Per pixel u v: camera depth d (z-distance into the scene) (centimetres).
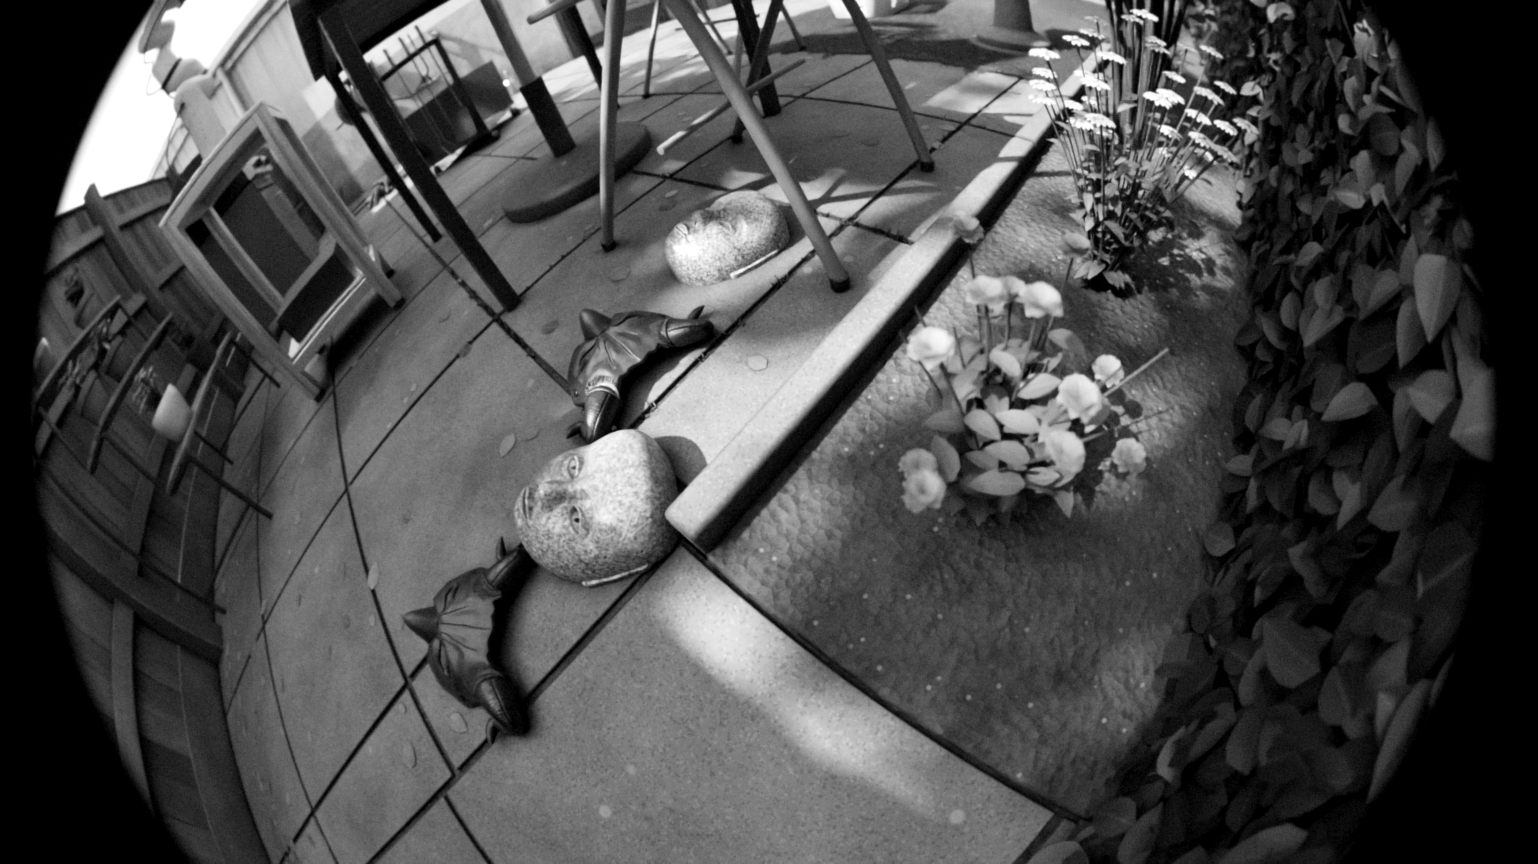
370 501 62.6
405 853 27.8
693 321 59.2
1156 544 32.7
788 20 125.8
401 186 100.9
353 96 208.0
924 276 52.2
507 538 52.1
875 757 31.7
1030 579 35.2
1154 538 33.0
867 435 47.0
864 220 69.6
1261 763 8.4
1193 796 12.6
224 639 53.1
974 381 29.4
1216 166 60.2
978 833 25.2
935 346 23.9
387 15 59.0
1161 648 27.5
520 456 59.0
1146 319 45.7
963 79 99.8
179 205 34.0
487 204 121.6
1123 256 42.6
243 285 120.0
